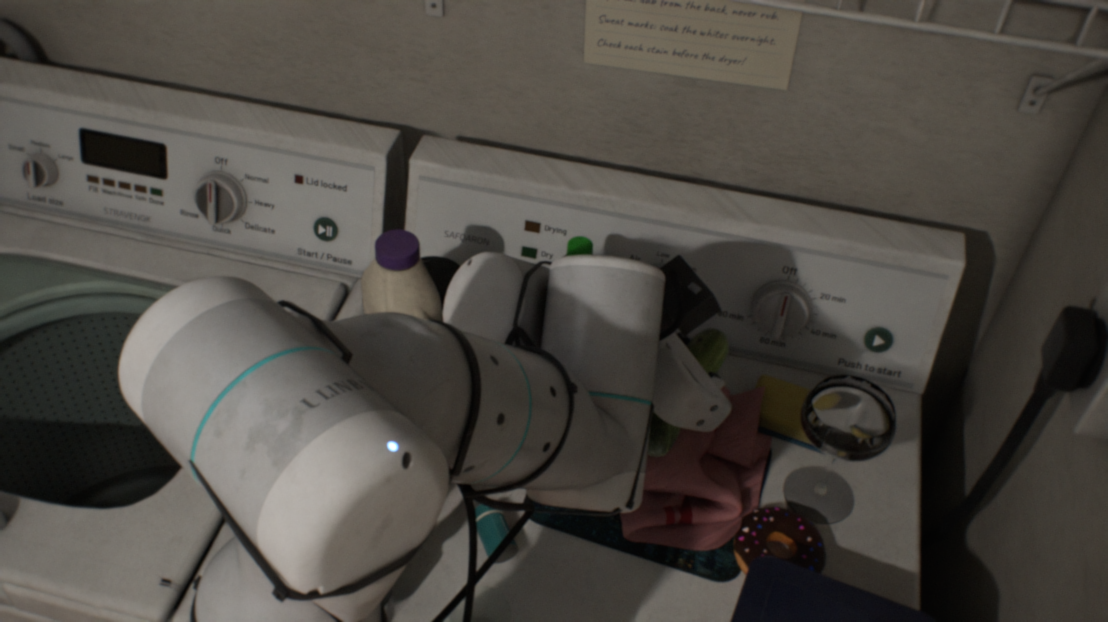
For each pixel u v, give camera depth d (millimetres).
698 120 1413
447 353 657
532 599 1129
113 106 1431
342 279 1459
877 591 1148
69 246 1478
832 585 1034
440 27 1414
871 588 1151
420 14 1408
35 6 1565
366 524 517
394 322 660
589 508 865
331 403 527
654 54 1358
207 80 1580
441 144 1389
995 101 1288
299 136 1392
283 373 540
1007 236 1416
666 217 1322
